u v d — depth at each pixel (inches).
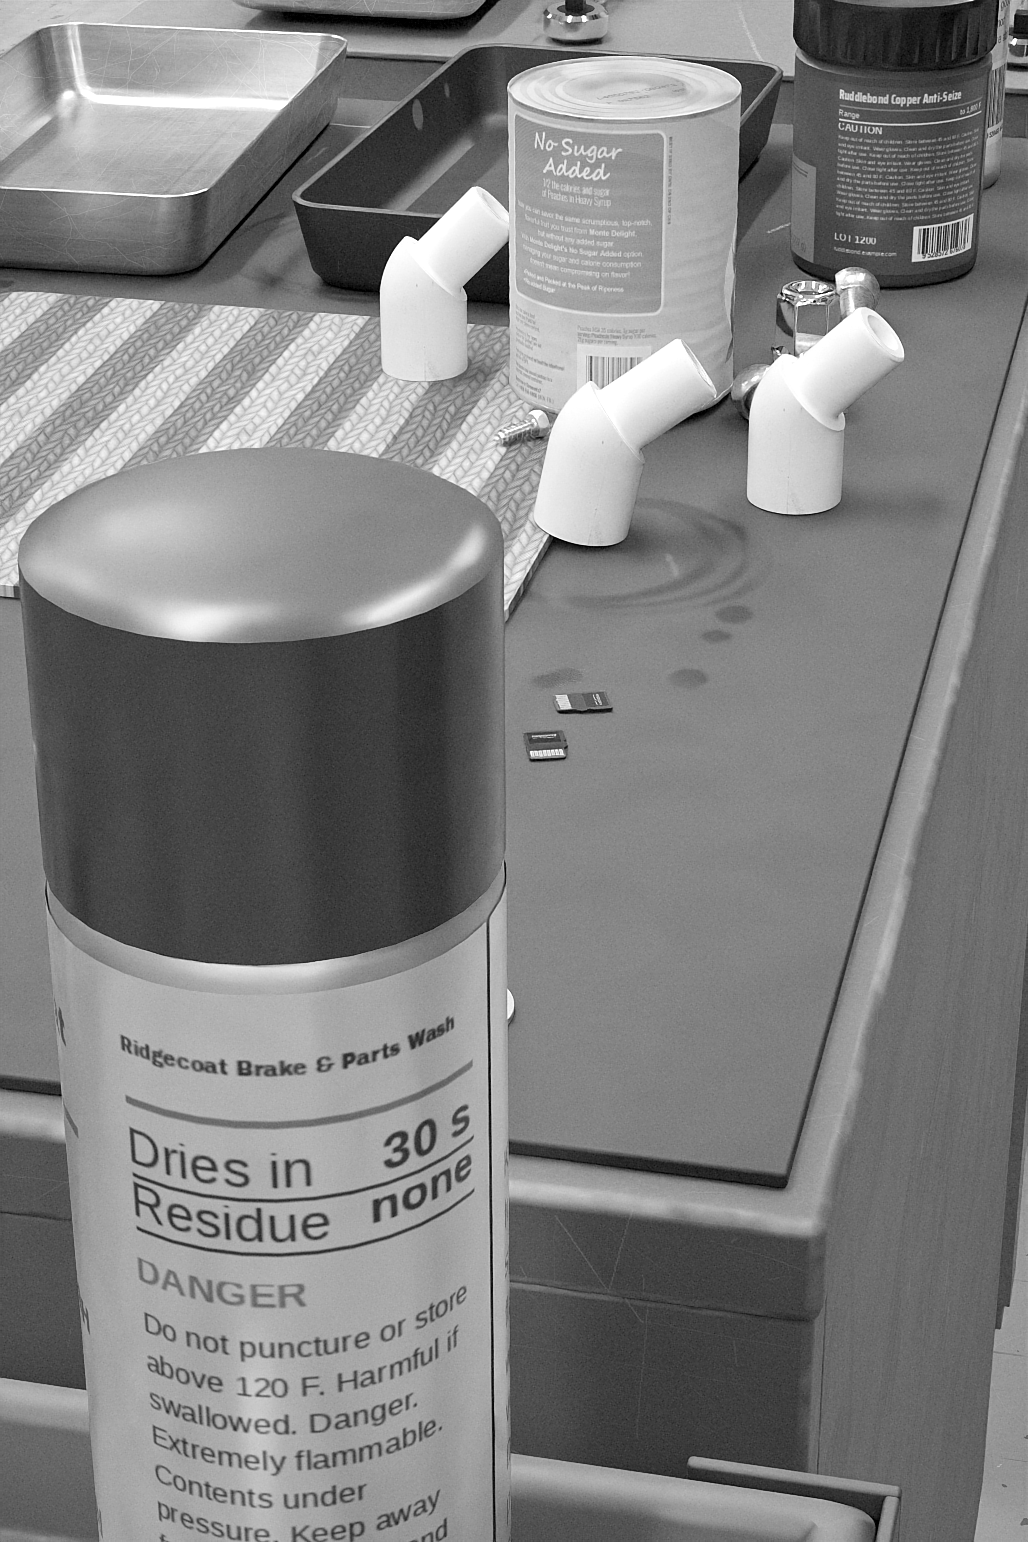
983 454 40.25
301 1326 17.53
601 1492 22.01
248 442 40.27
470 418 40.99
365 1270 17.47
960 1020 42.04
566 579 36.80
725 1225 25.85
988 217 49.01
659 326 40.35
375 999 16.72
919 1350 40.55
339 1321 17.57
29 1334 28.30
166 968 16.62
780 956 29.16
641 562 37.23
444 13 61.68
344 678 15.80
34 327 44.20
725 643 35.22
